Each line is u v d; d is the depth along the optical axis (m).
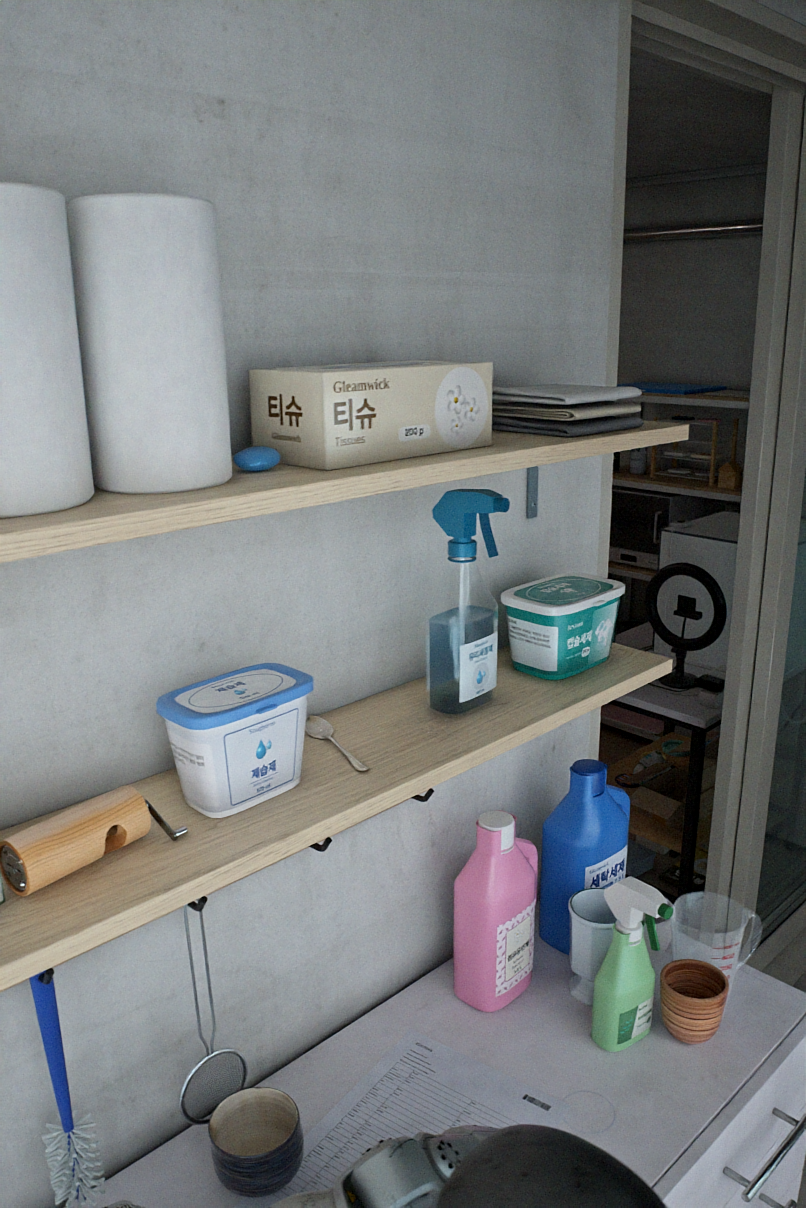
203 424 0.768
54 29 0.770
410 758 1.019
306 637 1.099
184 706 0.881
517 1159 0.529
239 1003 1.141
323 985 1.240
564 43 1.199
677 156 3.340
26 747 0.884
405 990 1.339
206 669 1.010
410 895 1.328
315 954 1.217
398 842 1.287
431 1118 1.117
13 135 0.766
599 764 1.382
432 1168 0.717
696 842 2.753
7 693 0.861
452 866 1.383
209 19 0.862
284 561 1.054
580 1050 1.221
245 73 0.899
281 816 0.903
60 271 0.672
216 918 1.089
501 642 1.356
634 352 4.050
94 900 0.772
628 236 3.865
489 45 1.110
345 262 1.029
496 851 1.251
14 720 0.870
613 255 1.358
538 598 1.227
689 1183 1.049
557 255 1.272
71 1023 0.978
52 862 0.774
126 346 0.727
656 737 3.958
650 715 2.670
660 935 1.353
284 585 1.061
